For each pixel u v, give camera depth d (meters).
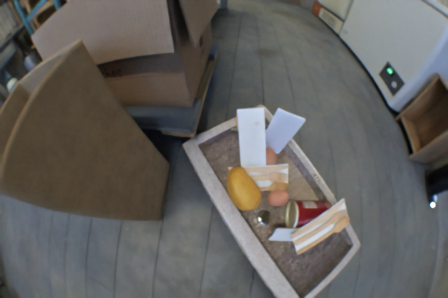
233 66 0.667
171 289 0.288
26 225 0.273
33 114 0.062
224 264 0.329
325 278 0.243
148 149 0.305
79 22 0.131
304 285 0.259
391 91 0.531
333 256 0.286
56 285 0.192
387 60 0.506
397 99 0.495
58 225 0.325
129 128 0.229
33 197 0.059
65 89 0.095
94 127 0.149
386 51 0.490
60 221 0.334
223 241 0.358
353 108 0.575
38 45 0.128
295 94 0.590
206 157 0.426
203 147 0.436
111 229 0.354
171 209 0.394
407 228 0.286
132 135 0.241
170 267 0.320
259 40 0.812
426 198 0.318
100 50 0.192
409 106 0.429
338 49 0.890
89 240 0.326
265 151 0.378
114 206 0.189
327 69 0.709
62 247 0.288
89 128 0.140
